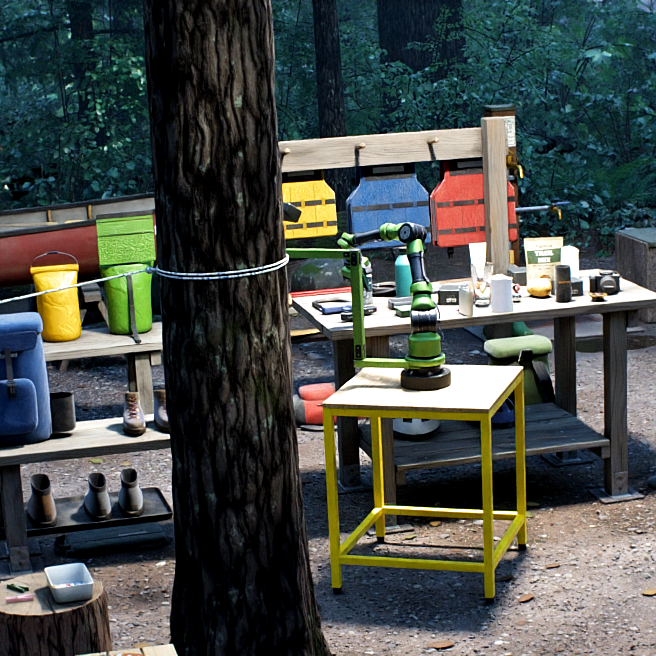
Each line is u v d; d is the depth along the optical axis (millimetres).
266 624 4480
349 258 5551
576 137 17143
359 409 5410
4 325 5797
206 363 4326
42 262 8850
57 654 4359
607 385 6325
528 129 17491
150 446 5897
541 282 6318
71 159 13889
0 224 9366
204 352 4325
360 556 5543
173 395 4419
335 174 12343
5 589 4527
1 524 6306
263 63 4234
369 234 5779
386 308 6296
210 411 4354
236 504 4407
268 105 4269
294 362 8864
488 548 5374
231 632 4454
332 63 12200
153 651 3424
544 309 6141
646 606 5317
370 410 5398
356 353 5612
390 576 5721
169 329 4387
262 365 4350
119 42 13723
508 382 5576
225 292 4286
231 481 4382
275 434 4404
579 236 12248
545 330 9238
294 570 4500
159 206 4334
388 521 6186
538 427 6550
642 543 5883
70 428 5974
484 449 5304
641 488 6493
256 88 4224
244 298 4297
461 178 7959
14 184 16471
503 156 7824
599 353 8704
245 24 4172
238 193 4241
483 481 5329
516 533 5743
